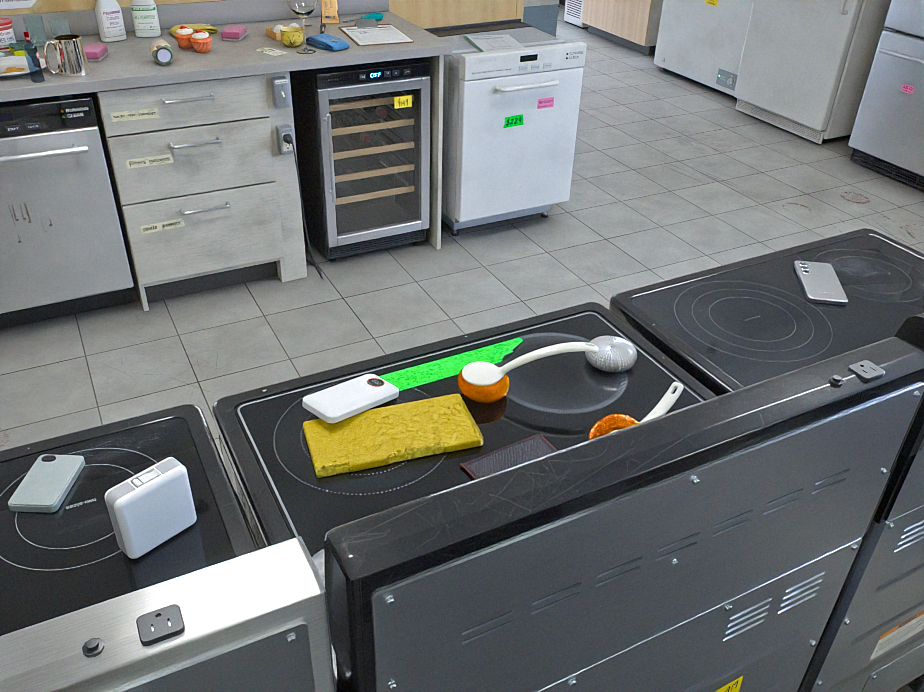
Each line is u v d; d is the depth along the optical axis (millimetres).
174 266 3188
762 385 931
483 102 3446
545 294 3444
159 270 3168
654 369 1419
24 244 2884
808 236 3980
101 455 1198
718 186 4467
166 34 3222
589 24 7194
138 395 2798
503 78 3432
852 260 1781
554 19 4186
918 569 1323
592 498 789
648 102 5676
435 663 803
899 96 4407
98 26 3074
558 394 1352
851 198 4382
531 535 769
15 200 2797
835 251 1815
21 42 2964
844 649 1362
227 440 1235
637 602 935
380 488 1158
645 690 1066
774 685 1281
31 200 2821
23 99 2635
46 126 2722
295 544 729
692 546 925
